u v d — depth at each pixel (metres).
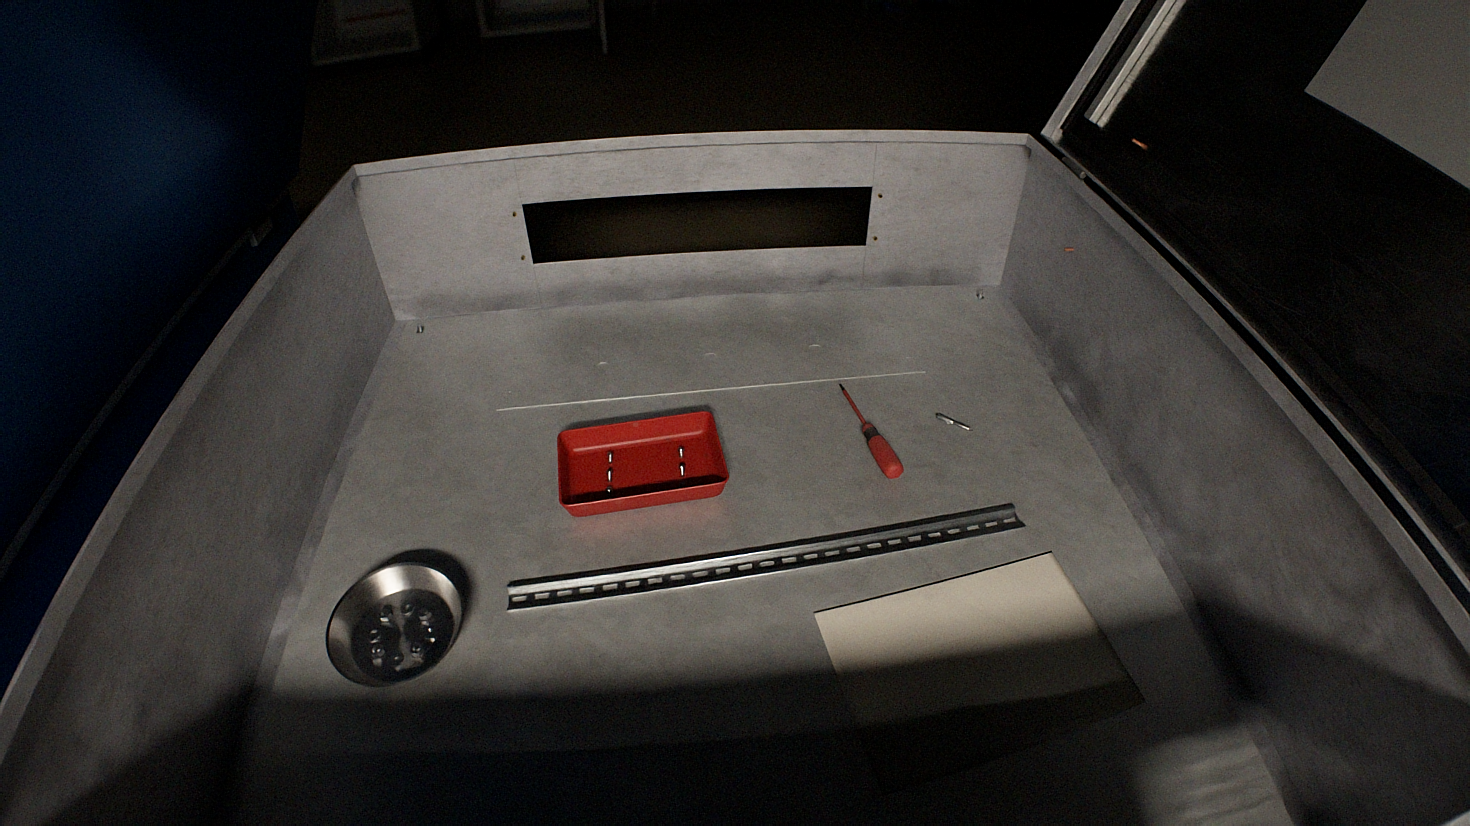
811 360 1.062
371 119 3.450
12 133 0.354
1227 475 0.716
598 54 4.240
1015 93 3.781
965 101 3.599
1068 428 0.963
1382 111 0.555
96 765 0.426
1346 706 0.538
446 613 0.720
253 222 0.893
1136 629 0.723
